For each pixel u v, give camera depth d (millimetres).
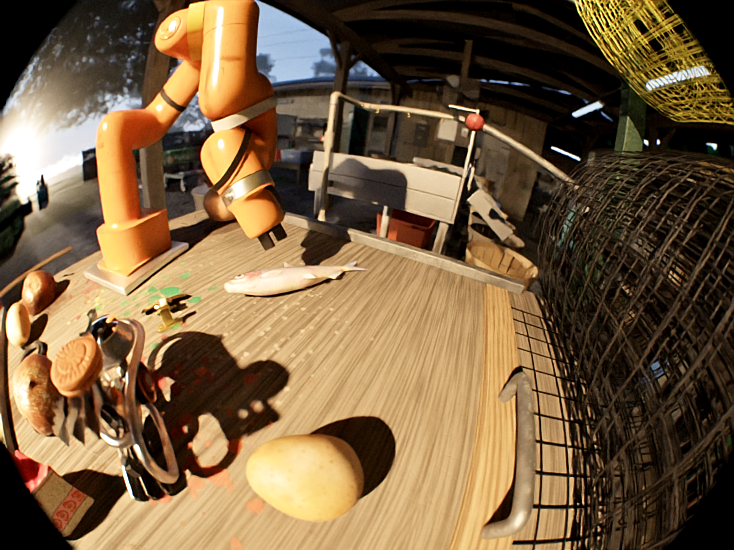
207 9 138
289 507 96
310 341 283
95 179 6503
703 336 71
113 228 266
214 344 247
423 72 3983
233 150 257
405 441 189
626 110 210
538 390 246
